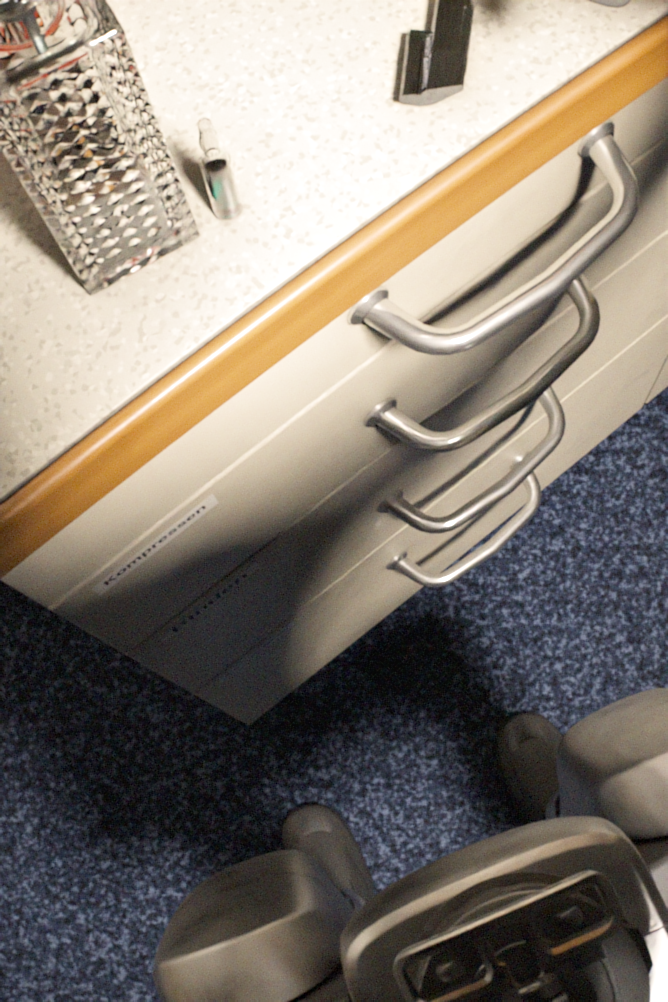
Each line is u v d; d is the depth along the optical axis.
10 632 1.285
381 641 1.256
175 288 0.386
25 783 1.241
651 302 0.832
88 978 1.181
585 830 0.467
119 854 1.215
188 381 0.380
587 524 1.274
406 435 0.604
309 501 0.660
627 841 0.463
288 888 0.568
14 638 1.283
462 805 1.206
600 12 0.405
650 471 1.284
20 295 0.390
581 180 0.535
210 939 0.529
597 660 1.235
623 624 1.243
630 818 0.536
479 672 1.240
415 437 0.602
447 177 0.391
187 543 0.578
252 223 0.391
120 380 0.379
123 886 1.206
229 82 0.407
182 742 1.242
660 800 0.524
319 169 0.395
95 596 0.550
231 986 0.509
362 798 1.215
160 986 0.533
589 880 0.399
